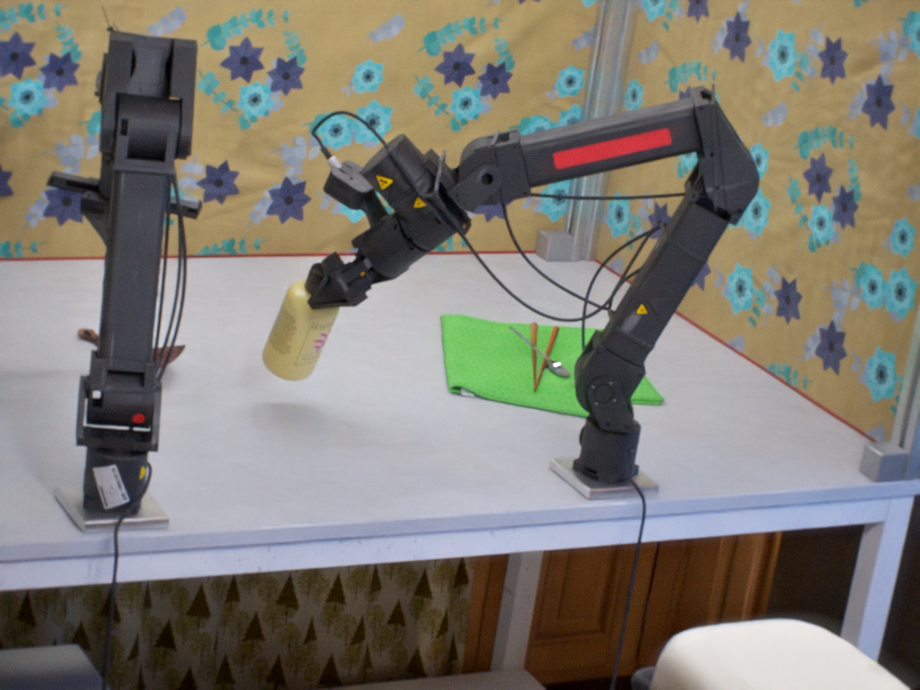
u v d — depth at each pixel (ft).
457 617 12.325
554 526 8.568
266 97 10.488
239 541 7.958
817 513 9.118
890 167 9.449
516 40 10.953
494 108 11.025
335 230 10.873
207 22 10.238
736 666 4.353
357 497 8.338
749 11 10.253
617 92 11.139
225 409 8.943
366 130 10.767
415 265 10.953
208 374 9.263
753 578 11.936
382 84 10.723
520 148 8.318
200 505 8.081
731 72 10.387
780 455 9.308
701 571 12.324
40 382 8.930
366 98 10.711
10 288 9.877
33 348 9.257
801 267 9.988
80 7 9.954
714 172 8.271
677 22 10.741
